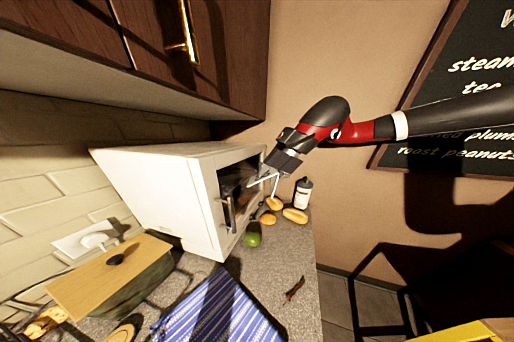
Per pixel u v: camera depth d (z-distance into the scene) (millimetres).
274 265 381
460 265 631
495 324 275
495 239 543
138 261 281
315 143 303
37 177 244
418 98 394
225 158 276
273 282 337
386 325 736
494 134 386
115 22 113
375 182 574
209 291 306
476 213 524
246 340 236
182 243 383
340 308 803
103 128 312
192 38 136
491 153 409
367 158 535
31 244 251
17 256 240
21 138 223
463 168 447
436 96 381
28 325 251
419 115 255
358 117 476
